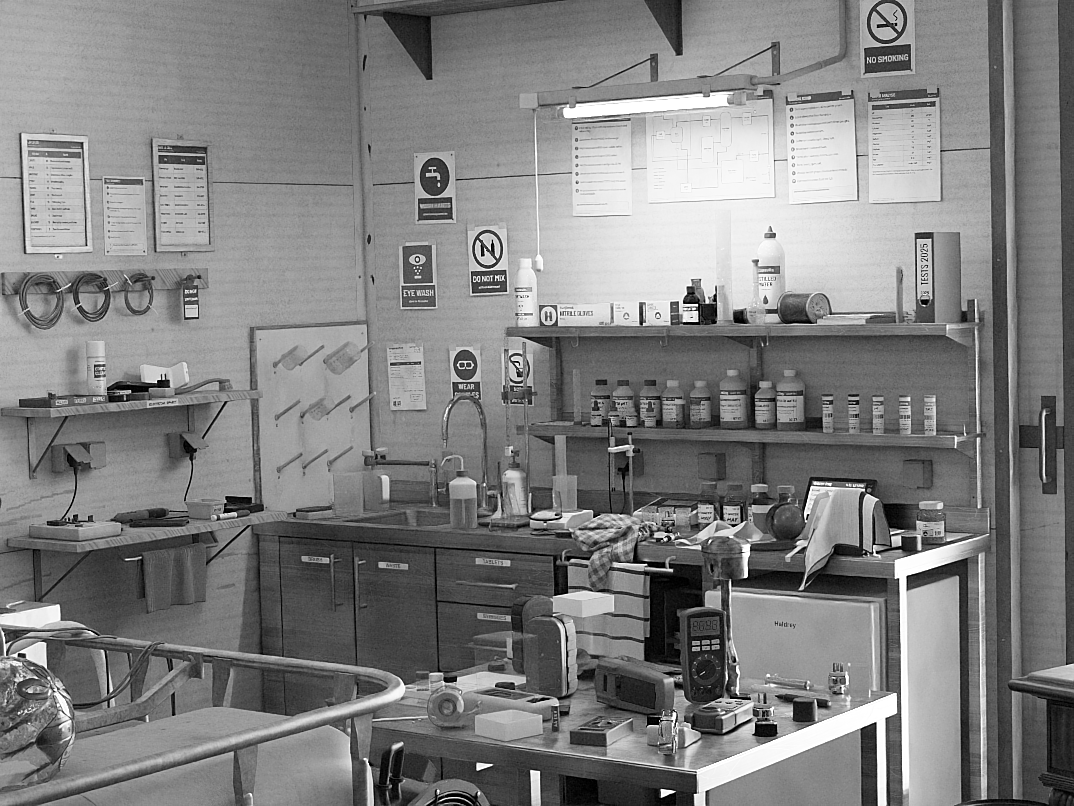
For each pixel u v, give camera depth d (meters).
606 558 5.563
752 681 4.201
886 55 5.668
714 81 5.538
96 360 5.796
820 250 5.831
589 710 3.968
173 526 5.817
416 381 6.709
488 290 6.515
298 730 2.308
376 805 3.258
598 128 6.233
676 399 5.933
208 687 6.274
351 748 2.423
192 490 6.209
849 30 5.733
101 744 2.419
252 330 6.379
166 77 6.098
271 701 6.423
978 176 5.539
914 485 5.647
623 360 6.243
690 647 3.977
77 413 5.587
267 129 6.439
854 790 5.201
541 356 6.419
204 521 5.930
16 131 5.659
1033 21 5.530
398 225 6.718
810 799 5.276
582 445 6.351
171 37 6.111
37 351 5.730
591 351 6.309
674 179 6.089
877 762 4.027
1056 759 3.404
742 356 6.001
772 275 5.771
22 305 5.635
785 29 5.849
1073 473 5.544
